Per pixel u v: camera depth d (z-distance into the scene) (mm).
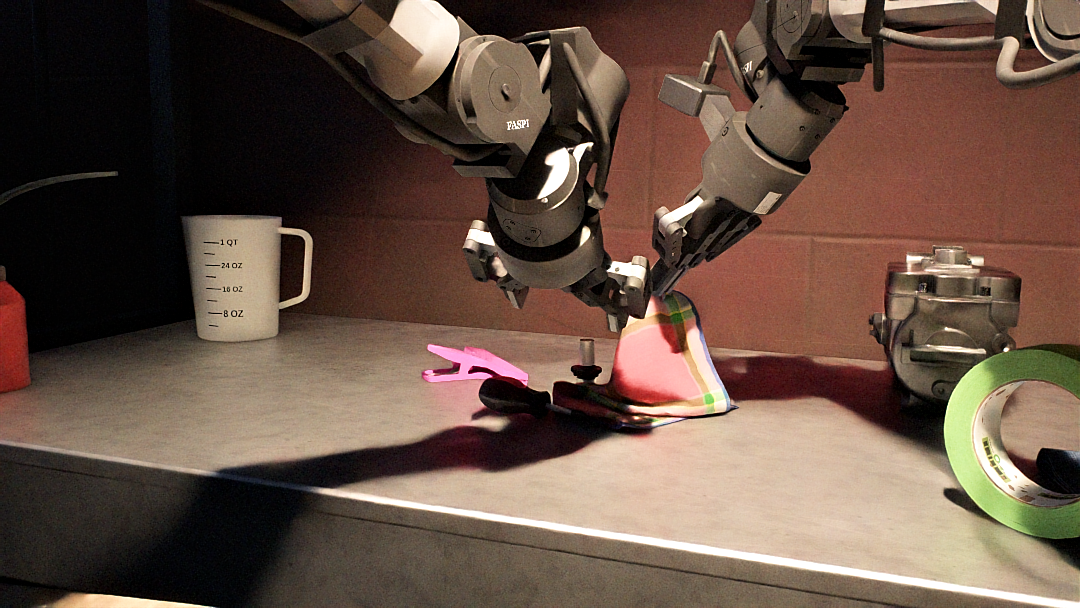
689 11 1136
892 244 1093
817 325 1133
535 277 625
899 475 679
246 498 646
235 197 1390
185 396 864
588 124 570
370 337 1182
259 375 956
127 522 686
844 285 1117
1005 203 1048
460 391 906
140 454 690
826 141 1103
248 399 858
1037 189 1035
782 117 686
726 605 541
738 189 716
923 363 811
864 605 514
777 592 530
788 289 1139
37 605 493
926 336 823
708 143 1149
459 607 601
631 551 555
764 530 568
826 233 1116
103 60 1439
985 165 1050
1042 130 1026
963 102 1049
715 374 836
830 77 662
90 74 1450
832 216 1111
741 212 769
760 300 1152
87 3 1435
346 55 1299
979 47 471
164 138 1358
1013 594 490
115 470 682
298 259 1367
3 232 1552
